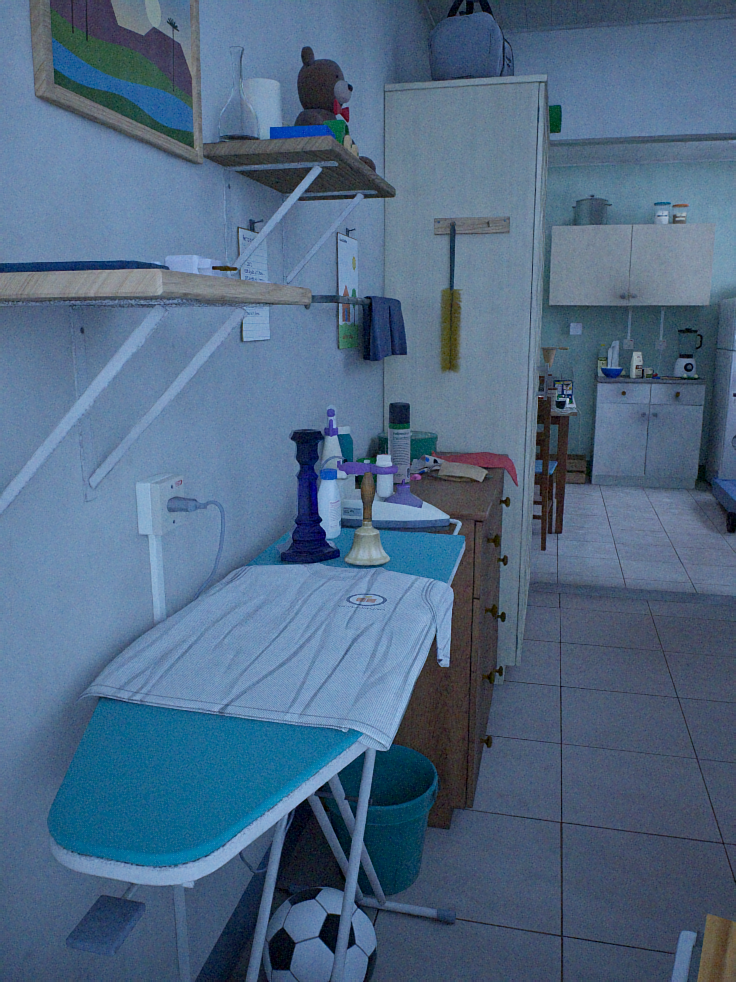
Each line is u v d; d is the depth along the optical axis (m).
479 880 1.802
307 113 1.495
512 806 2.081
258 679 0.925
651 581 3.886
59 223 0.894
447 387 2.604
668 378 5.903
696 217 5.961
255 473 1.539
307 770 0.748
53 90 0.843
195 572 1.295
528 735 2.442
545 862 1.861
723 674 2.854
